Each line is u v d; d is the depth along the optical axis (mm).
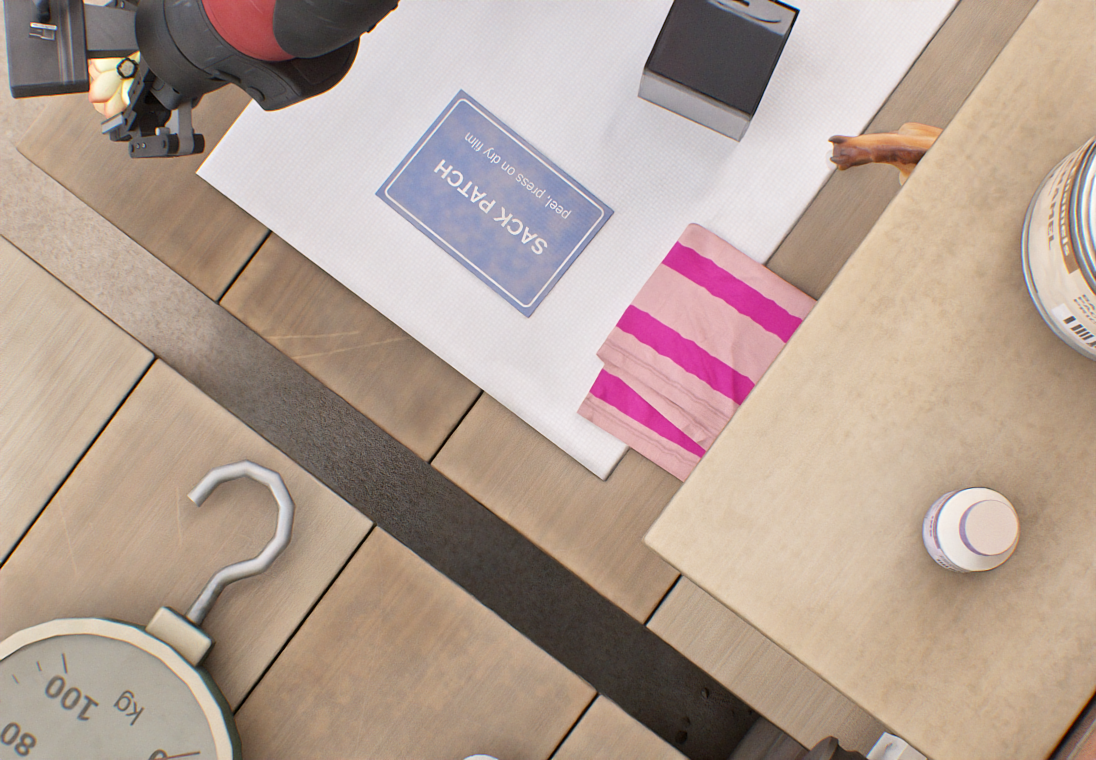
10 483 1584
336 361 1651
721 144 1661
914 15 1669
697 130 1662
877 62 1666
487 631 1578
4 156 2469
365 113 1662
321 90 1403
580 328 1651
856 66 1666
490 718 1573
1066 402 1199
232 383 2452
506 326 1651
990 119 1210
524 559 2439
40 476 1584
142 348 1591
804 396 1199
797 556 1193
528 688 1575
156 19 1425
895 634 1190
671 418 1645
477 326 1651
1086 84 1212
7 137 2471
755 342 1649
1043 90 1211
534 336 1651
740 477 1196
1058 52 1213
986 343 1201
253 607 1578
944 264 1204
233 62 1391
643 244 1656
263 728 1572
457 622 1578
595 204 1656
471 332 1650
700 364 1647
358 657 1576
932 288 1203
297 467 1586
